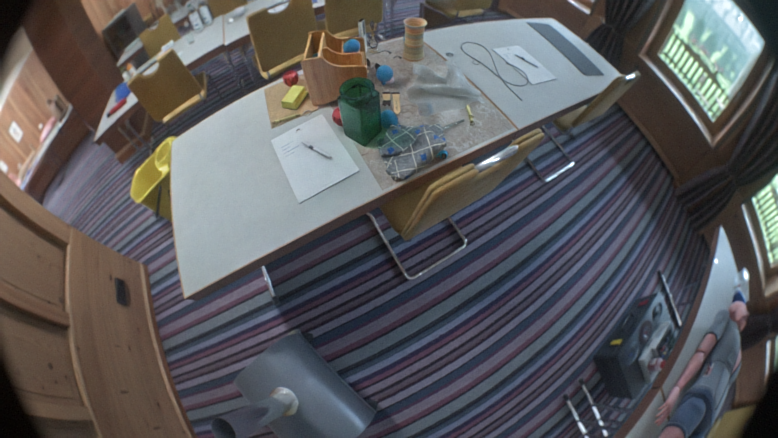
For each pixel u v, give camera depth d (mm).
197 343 1230
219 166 857
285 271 1441
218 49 1309
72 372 371
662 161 1803
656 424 383
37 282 348
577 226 1527
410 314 1344
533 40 1228
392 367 1227
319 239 1521
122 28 1991
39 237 433
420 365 1229
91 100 1152
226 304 1347
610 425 917
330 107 954
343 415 861
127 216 1598
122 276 1099
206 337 1252
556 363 1177
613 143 1854
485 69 1061
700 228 1325
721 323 393
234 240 738
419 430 1072
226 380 1151
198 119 2010
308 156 853
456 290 1391
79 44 696
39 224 431
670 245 1419
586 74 1112
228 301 1356
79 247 754
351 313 1348
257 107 977
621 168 1737
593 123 1944
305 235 752
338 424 830
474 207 1594
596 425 794
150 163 1335
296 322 1322
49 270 468
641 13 1108
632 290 1308
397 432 1070
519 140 613
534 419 1044
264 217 770
